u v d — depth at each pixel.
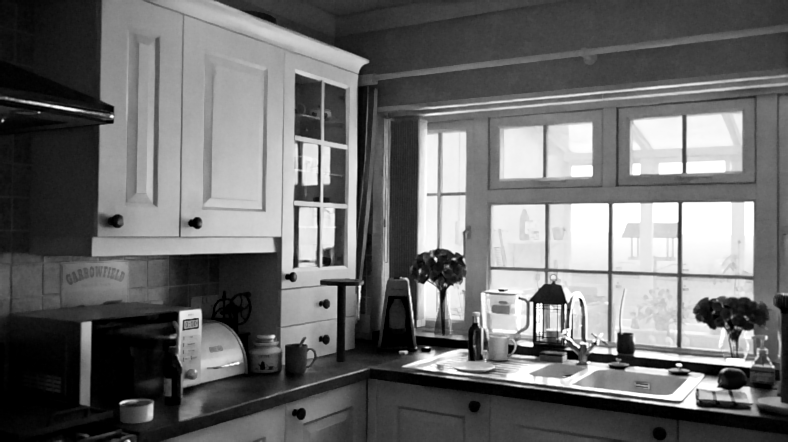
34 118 1.870
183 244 2.339
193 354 2.296
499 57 3.116
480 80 3.160
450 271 3.171
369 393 2.745
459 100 3.202
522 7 3.067
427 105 3.285
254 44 2.598
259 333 2.772
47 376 2.026
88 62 2.078
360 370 2.662
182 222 2.310
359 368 2.697
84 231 2.070
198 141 2.368
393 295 3.094
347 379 2.587
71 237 2.100
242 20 2.522
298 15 3.313
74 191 2.098
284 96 2.740
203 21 2.398
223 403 2.126
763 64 2.588
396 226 3.428
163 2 2.243
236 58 2.520
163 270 2.649
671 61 2.751
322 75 2.944
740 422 2.060
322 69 2.944
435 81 3.275
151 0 2.203
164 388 2.074
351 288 3.119
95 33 2.065
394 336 3.178
